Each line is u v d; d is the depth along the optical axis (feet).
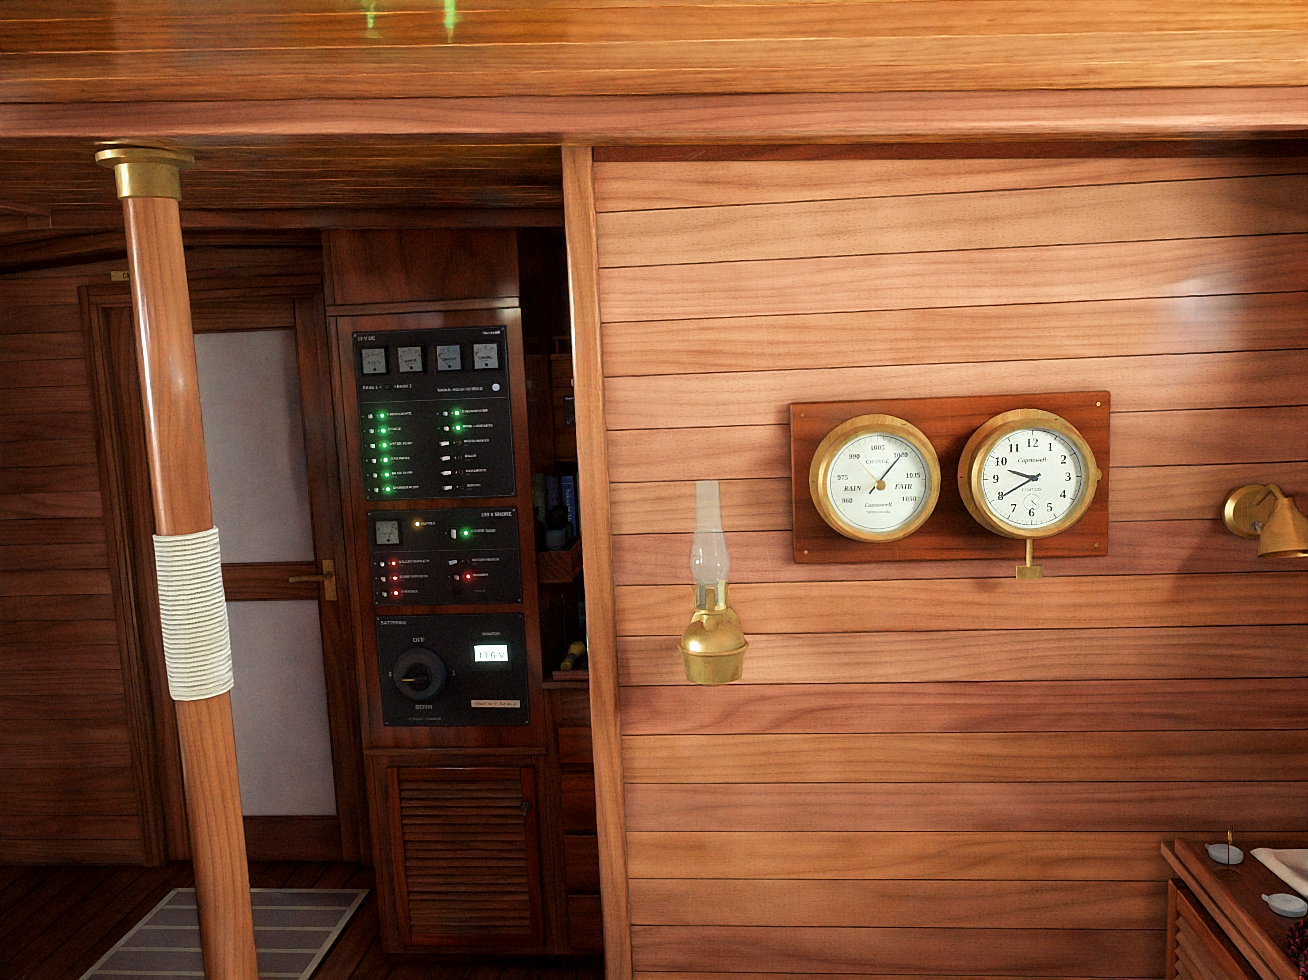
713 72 4.036
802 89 4.298
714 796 6.061
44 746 12.197
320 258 11.101
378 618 9.453
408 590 9.393
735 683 5.955
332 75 4.124
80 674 12.027
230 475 11.656
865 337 5.621
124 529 11.708
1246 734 5.738
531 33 3.545
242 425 11.562
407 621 9.435
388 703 9.563
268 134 4.581
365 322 9.094
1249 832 5.813
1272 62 3.837
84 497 11.717
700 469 5.801
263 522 11.699
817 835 6.040
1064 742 5.834
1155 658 5.724
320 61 3.921
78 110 4.627
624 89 4.319
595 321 5.700
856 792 5.982
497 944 9.743
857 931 6.099
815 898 6.094
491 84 4.250
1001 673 5.811
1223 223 5.381
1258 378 5.472
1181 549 5.630
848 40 3.600
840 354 5.645
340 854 12.153
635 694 6.016
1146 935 5.948
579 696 9.401
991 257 5.505
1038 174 5.427
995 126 4.308
